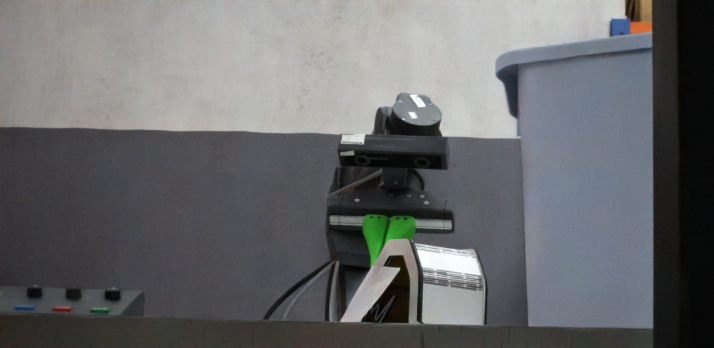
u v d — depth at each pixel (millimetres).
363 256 2371
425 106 2054
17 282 3980
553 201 1526
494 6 4096
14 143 4065
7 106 4089
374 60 4075
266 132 4043
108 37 4121
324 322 1034
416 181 2041
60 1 4150
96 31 4126
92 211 4014
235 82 4078
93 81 4095
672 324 646
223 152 4036
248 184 4013
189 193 4014
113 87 4089
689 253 631
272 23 4110
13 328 1045
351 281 2353
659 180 703
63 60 4112
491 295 3922
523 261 3938
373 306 1863
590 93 1530
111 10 4138
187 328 1037
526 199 1545
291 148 4031
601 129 1518
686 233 633
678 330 628
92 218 4010
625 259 1483
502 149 4007
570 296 1500
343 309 2325
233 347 1033
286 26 4107
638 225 1484
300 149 4029
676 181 646
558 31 4073
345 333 1030
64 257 3990
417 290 1777
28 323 1045
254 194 4007
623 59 1522
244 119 4054
